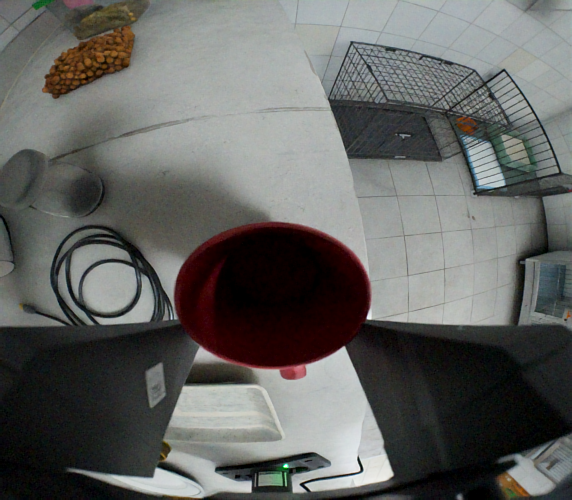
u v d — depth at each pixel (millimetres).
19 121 152
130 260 170
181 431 167
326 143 169
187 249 171
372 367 62
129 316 172
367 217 1078
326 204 172
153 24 149
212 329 92
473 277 1117
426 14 280
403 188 1076
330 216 172
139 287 165
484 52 391
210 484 192
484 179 1076
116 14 112
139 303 172
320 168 170
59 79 121
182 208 169
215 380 177
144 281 171
